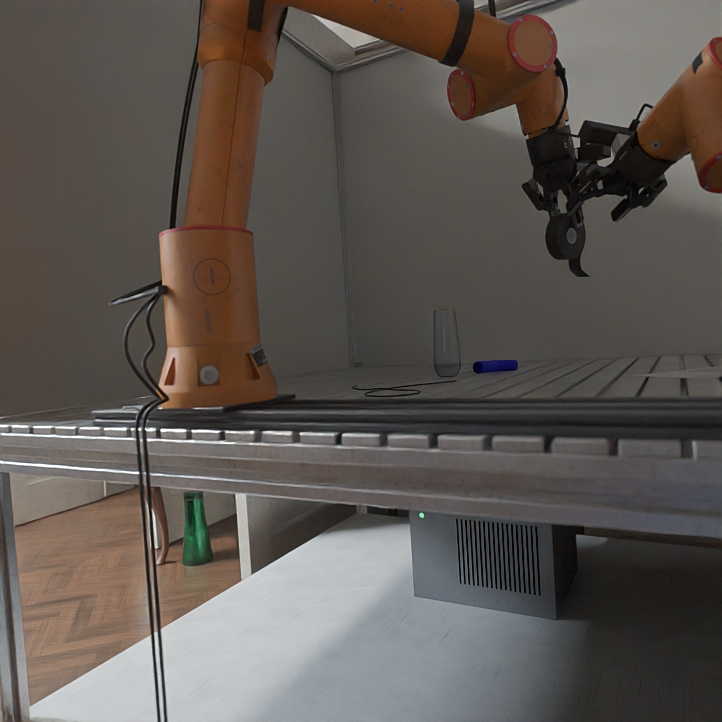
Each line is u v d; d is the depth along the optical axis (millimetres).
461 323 1857
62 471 815
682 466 439
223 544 2478
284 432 617
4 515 939
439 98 1847
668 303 1576
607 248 1640
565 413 490
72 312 1115
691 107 743
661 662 1020
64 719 964
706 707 894
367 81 1963
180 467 718
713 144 698
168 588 2051
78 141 1141
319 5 768
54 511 3116
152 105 1307
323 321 1902
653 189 941
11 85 1029
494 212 1785
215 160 837
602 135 922
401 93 1907
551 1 1654
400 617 1243
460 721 897
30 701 1422
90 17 1175
